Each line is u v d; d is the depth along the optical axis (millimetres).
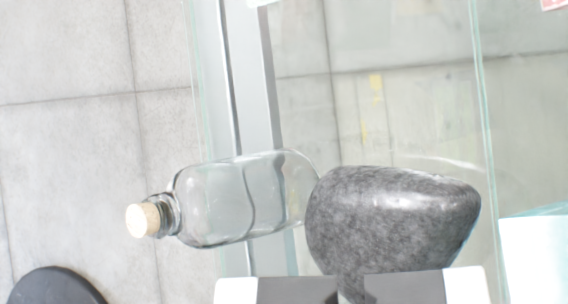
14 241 2600
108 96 2332
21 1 2482
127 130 2306
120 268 2370
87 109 2379
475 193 583
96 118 2364
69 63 2400
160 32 2213
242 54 703
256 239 713
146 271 2319
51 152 2473
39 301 2514
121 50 2291
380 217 595
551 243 711
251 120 705
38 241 2541
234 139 716
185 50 2175
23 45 2495
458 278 161
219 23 712
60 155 2454
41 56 2458
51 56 2436
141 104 2271
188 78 2178
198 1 721
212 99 723
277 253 703
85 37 2357
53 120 2456
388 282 162
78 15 2364
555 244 709
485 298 157
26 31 2482
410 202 584
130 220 608
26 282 2546
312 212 627
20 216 2573
